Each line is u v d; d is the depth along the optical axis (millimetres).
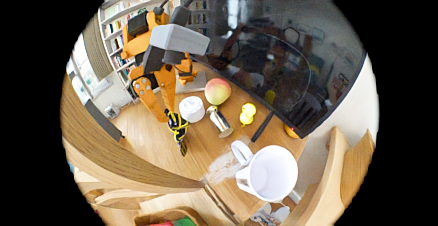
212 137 232
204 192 283
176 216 192
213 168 182
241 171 134
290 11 59
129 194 81
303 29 65
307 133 144
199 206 241
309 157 285
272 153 134
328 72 68
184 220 159
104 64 515
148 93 92
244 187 112
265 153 139
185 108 240
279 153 123
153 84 100
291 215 95
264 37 133
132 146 781
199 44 54
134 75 73
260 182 152
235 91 353
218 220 200
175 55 56
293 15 61
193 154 202
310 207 53
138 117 1069
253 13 110
